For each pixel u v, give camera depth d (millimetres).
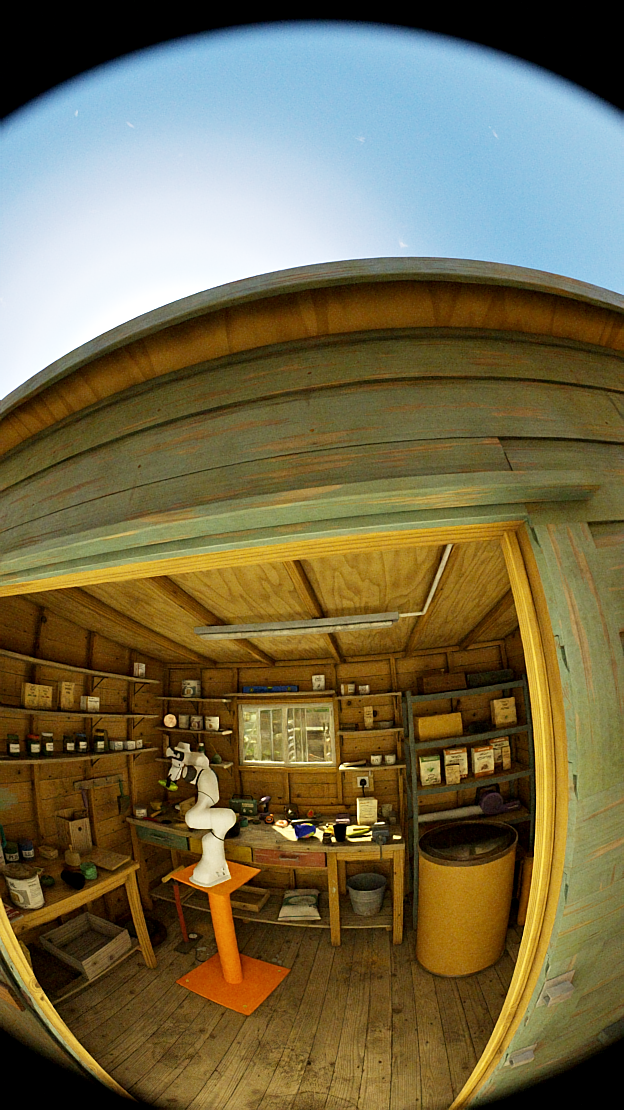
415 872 1541
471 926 920
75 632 1761
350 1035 448
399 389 375
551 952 120
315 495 291
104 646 2022
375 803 1901
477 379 376
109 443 449
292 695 2550
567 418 326
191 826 1228
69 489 419
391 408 364
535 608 294
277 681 2617
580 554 265
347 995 769
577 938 116
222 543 332
